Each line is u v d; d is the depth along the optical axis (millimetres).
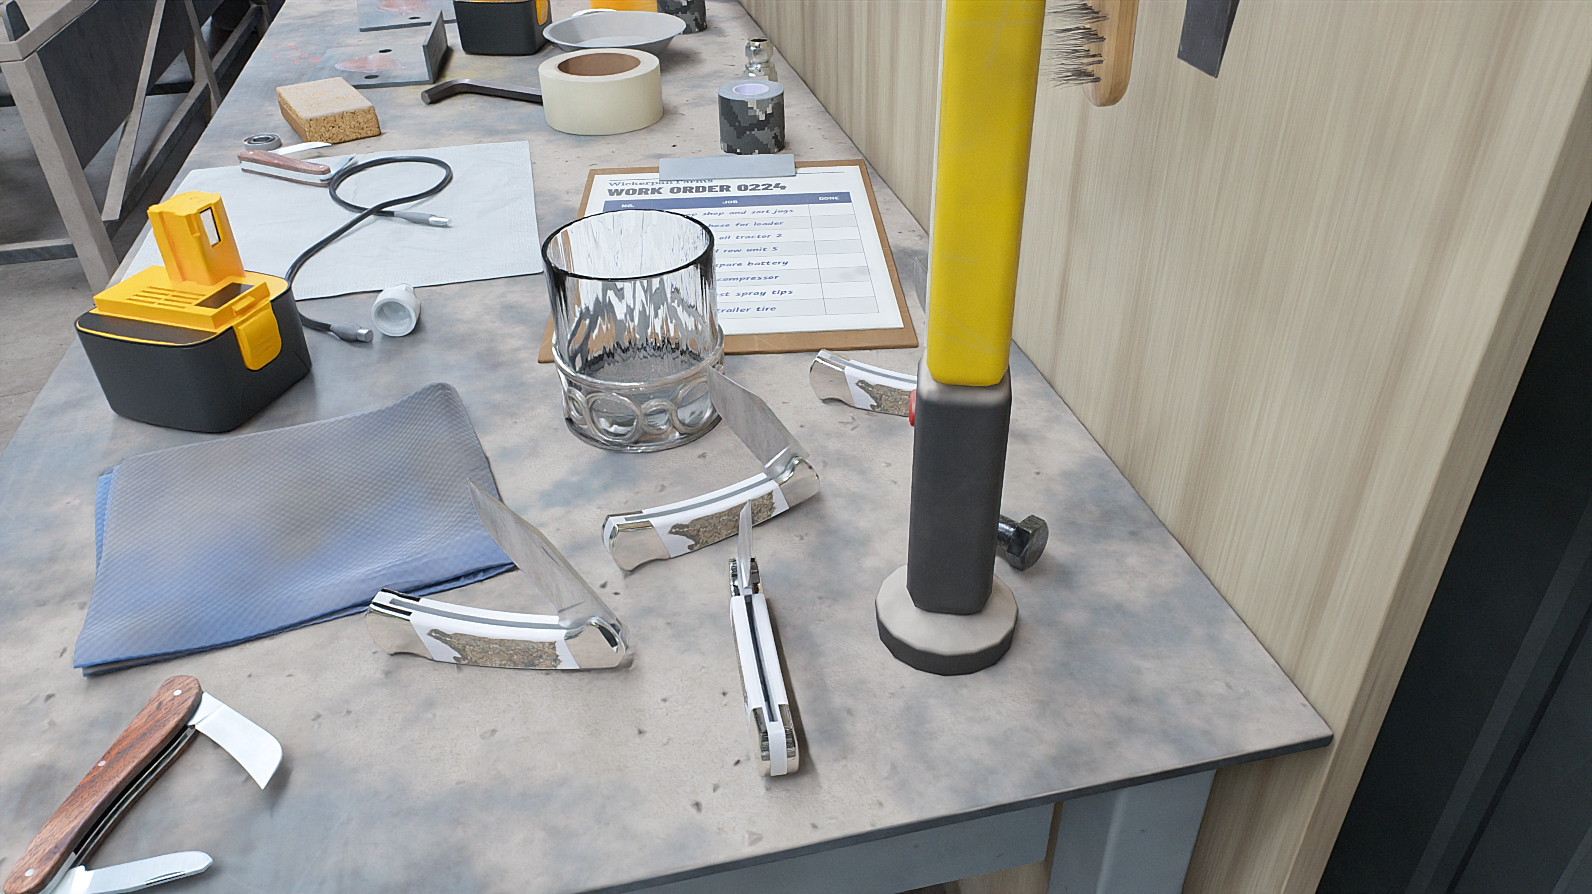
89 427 623
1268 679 451
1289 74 404
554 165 950
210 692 456
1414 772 725
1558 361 574
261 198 896
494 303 739
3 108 4085
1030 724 434
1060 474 569
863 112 948
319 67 1193
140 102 3074
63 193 2611
